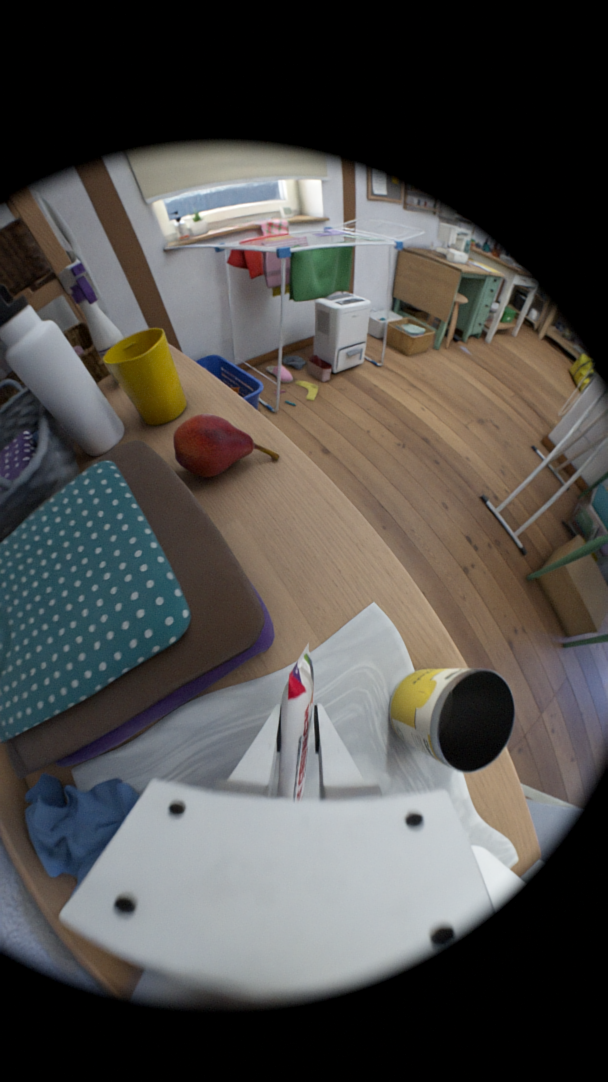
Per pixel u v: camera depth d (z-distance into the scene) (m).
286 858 0.051
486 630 0.853
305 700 0.132
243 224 0.728
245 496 0.283
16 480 0.243
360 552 0.238
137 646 0.169
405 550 1.052
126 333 1.097
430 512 1.070
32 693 0.177
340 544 0.245
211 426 0.240
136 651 0.169
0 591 0.225
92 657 0.175
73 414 0.282
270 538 0.262
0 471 0.329
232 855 0.054
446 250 0.696
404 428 1.236
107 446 0.349
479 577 0.925
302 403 1.434
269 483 0.282
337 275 0.780
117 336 0.336
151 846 0.057
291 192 0.632
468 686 0.151
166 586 0.178
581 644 0.566
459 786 0.147
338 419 1.342
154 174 0.385
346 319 1.080
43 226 0.165
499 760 0.142
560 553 0.719
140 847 0.056
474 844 0.118
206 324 1.241
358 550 0.239
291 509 0.267
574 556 0.538
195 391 0.363
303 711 0.130
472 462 1.081
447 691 0.121
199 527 0.212
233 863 0.051
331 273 0.748
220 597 0.185
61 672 0.177
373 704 0.195
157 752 0.221
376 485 1.174
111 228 0.575
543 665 0.706
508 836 0.106
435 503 1.076
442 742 0.154
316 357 1.416
